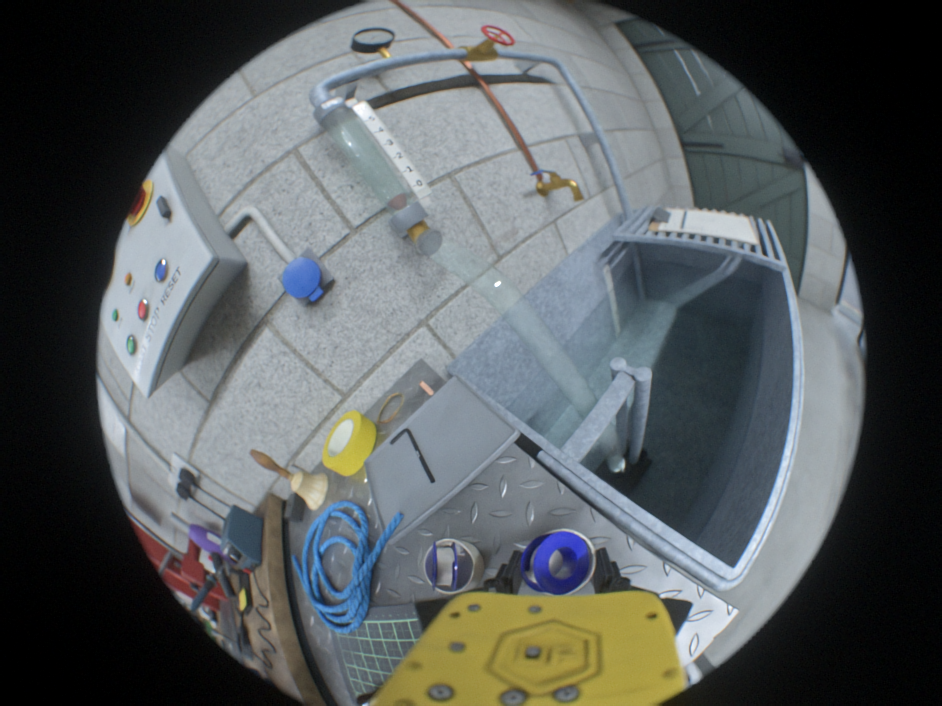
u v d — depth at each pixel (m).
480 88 0.286
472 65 0.234
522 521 0.180
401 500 0.252
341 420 0.397
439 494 0.236
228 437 0.279
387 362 0.446
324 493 0.328
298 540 0.274
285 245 0.255
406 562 0.191
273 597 0.142
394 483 0.276
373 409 0.437
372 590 0.172
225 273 0.177
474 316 0.520
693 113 0.365
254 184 0.178
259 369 0.301
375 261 0.367
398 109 0.246
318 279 0.279
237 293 0.237
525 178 0.450
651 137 0.686
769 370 0.215
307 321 0.335
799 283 0.444
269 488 0.358
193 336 0.180
